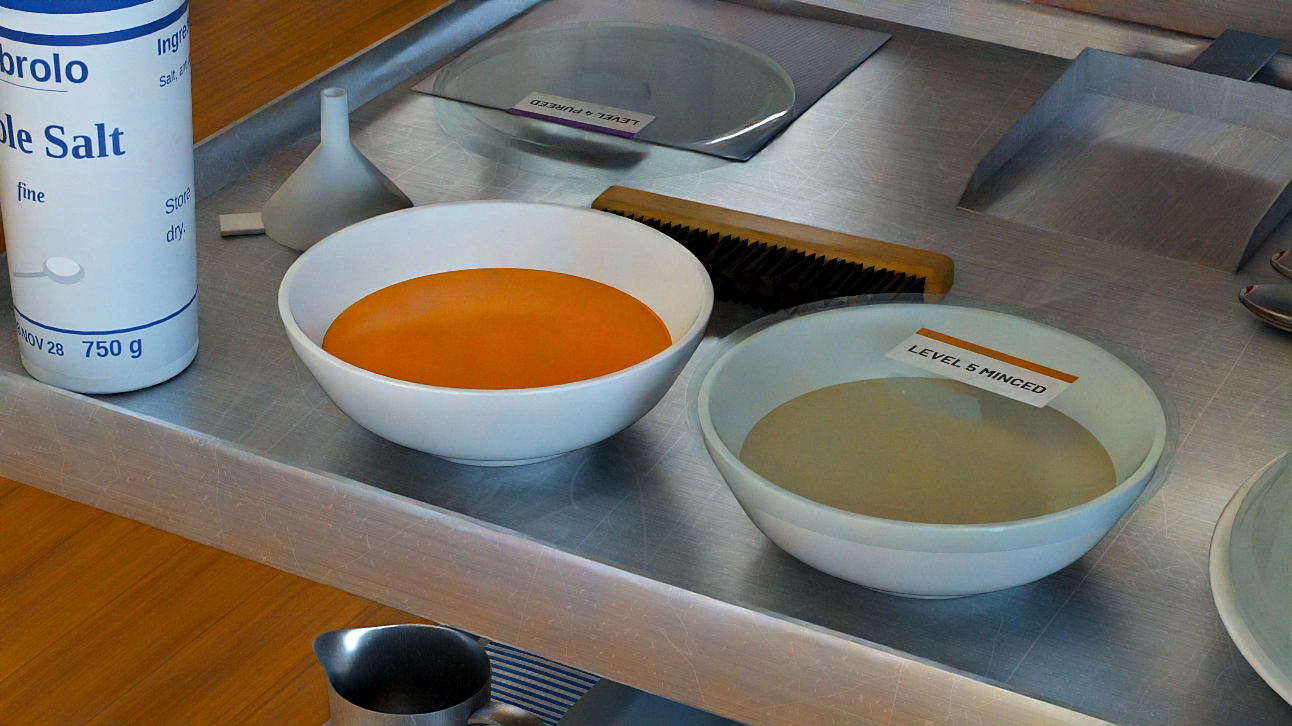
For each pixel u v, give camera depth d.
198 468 0.984
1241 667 0.906
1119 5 1.443
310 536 0.970
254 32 2.795
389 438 0.988
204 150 1.194
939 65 1.340
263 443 1.022
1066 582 0.948
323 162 1.162
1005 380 0.961
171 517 1.000
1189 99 1.284
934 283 1.115
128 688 1.818
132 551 1.961
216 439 0.979
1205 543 0.971
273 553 0.982
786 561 0.957
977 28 1.365
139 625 1.881
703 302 1.013
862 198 1.210
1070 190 1.216
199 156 1.191
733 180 1.224
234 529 0.987
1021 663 0.906
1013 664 0.906
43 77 0.988
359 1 2.871
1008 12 1.353
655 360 0.974
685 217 1.154
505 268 1.083
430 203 1.199
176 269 1.042
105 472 1.008
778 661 0.891
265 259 1.151
